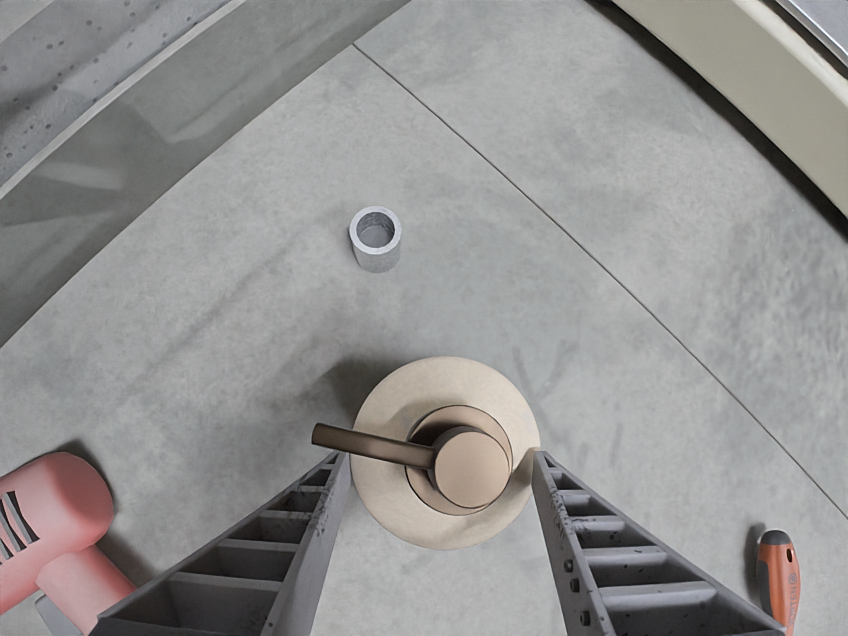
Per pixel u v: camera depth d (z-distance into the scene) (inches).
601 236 12.65
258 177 12.32
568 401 11.69
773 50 10.89
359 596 10.43
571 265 12.42
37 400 10.75
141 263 11.64
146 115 9.68
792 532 11.36
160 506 10.50
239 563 4.36
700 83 14.02
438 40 13.59
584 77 13.69
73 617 8.32
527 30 13.91
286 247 11.99
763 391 12.10
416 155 12.75
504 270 12.26
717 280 12.65
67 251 10.64
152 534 10.36
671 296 12.45
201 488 10.67
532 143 13.08
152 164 10.91
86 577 8.57
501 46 13.71
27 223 9.10
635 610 3.73
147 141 10.25
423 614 10.44
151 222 11.87
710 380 12.05
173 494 10.59
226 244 11.89
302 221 12.16
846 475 11.77
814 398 12.16
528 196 12.76
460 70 13.42
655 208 12.96
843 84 10.30
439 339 11.78
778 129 12.38
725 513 11.36
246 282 11.73
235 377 11.25
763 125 12.67
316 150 12.59
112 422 10.80
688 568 3.95
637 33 14.24
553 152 13.07
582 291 12.30
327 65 13.16
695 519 11.28
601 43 14.02
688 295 12.49
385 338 11.69
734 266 12.78
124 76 8.99
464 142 12.94
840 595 11.06
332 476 5.63
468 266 12.21
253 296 11.68
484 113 13.17
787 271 12.89
